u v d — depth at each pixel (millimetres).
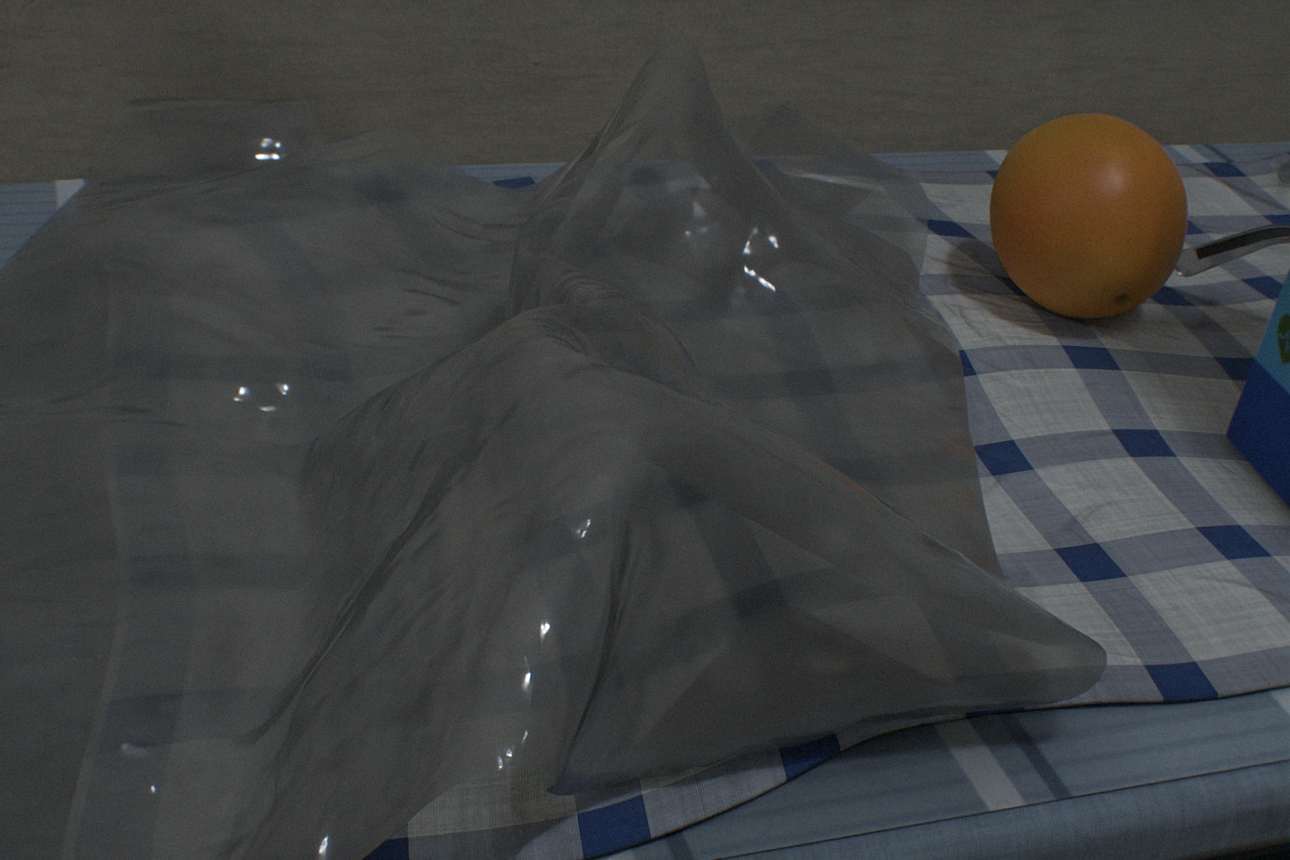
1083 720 398
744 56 726
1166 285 602
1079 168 534
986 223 631
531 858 340
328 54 672
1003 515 466
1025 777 379
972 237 619
